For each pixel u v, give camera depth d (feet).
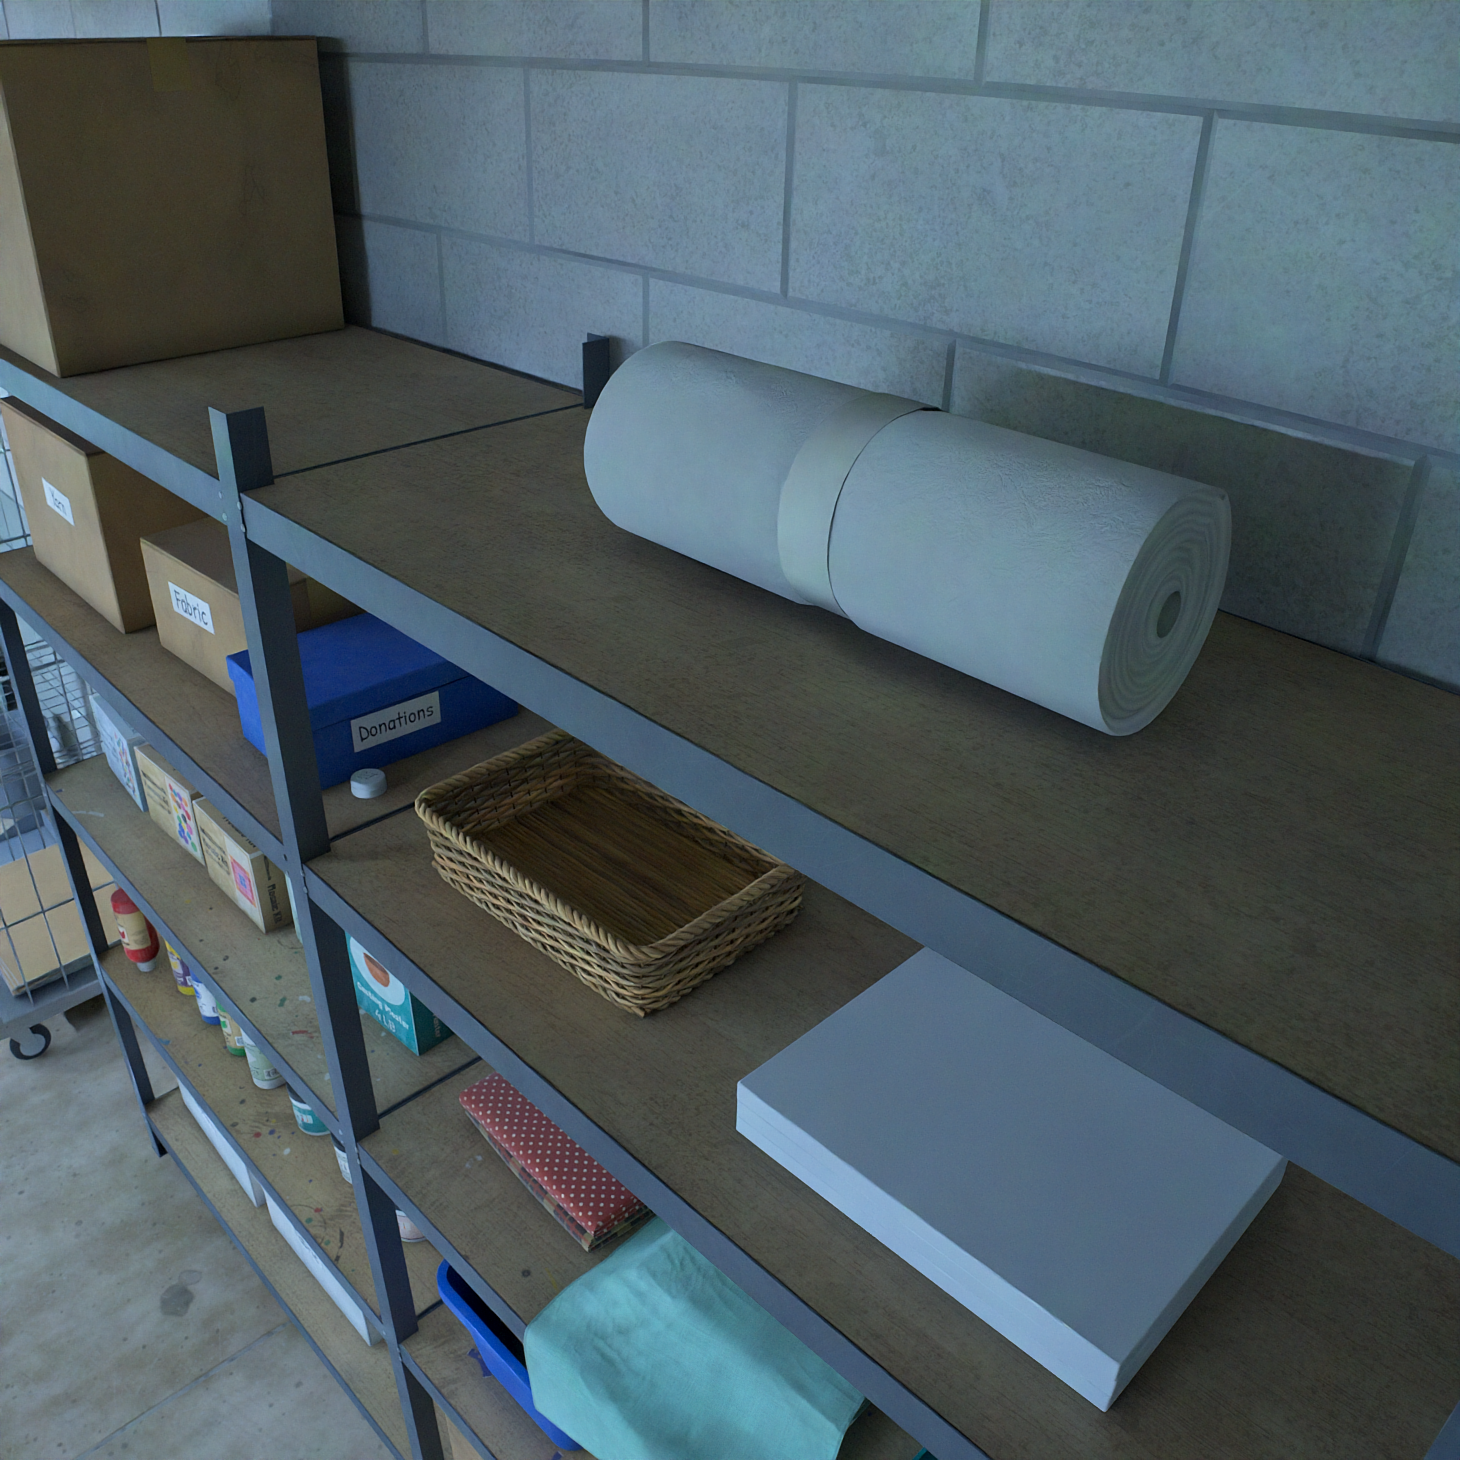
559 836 4.526
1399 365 2.676
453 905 4.204
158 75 4.665
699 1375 4.151
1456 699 2.731
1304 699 2.710
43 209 4.567
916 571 2.524
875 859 2.198
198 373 4.938
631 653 2.816
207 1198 8.199
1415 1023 1.807
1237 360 2.942
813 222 3.726
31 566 6.654
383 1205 5.361
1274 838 2.233
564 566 3.245
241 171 5.036
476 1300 5.669
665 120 4.012
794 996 3.859
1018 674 2.459
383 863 4.398
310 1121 6.847
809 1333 2.930
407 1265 6.202
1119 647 2.340
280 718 4.097
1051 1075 3.338
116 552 5.757
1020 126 3.135
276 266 5.301
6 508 12.050
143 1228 8.481
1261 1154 3.095
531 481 3.825
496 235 4.862
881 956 4.034
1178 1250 2.840
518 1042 3.650
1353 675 2.822
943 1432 2.659
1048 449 2.486
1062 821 2.268
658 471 2.997
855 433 2.688
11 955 9.930
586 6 4.089
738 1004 3.822
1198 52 2.752
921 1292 2.938
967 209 3.333
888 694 2.678
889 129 3.420
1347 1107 1.662
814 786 2.353
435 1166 5.003
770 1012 3.794
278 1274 7.712
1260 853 2.190
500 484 3.796
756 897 3.895
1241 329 2.908
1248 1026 1.801
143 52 4.596
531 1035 3.678
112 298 4.873
